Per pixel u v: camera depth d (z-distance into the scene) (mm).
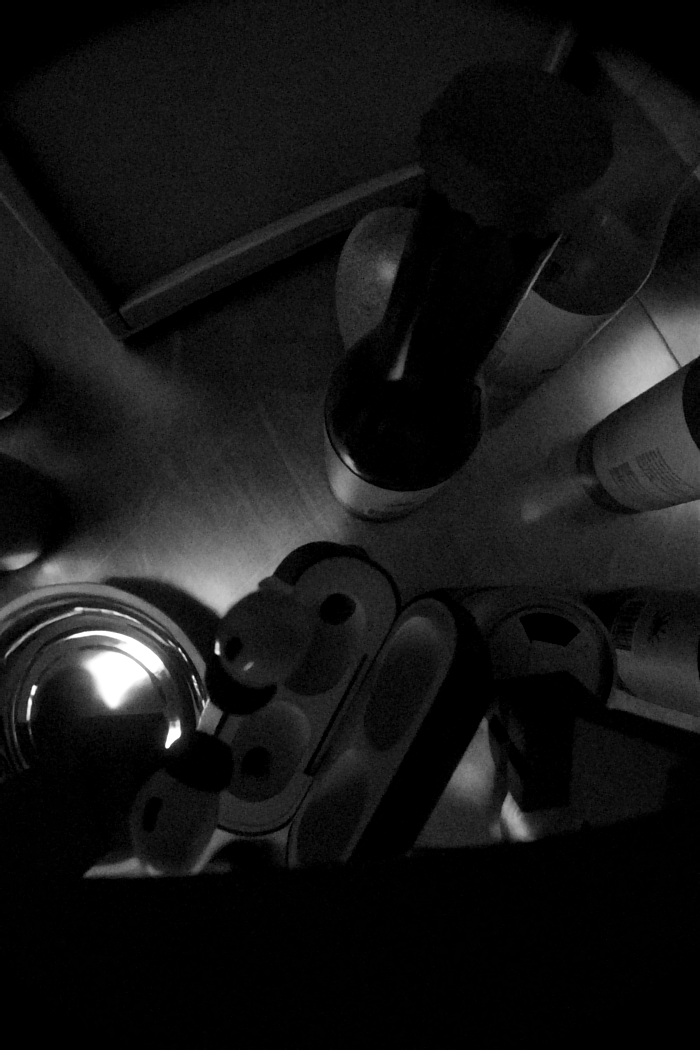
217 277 281
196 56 161
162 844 62
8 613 244
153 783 67
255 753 115
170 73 163
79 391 293
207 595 282
